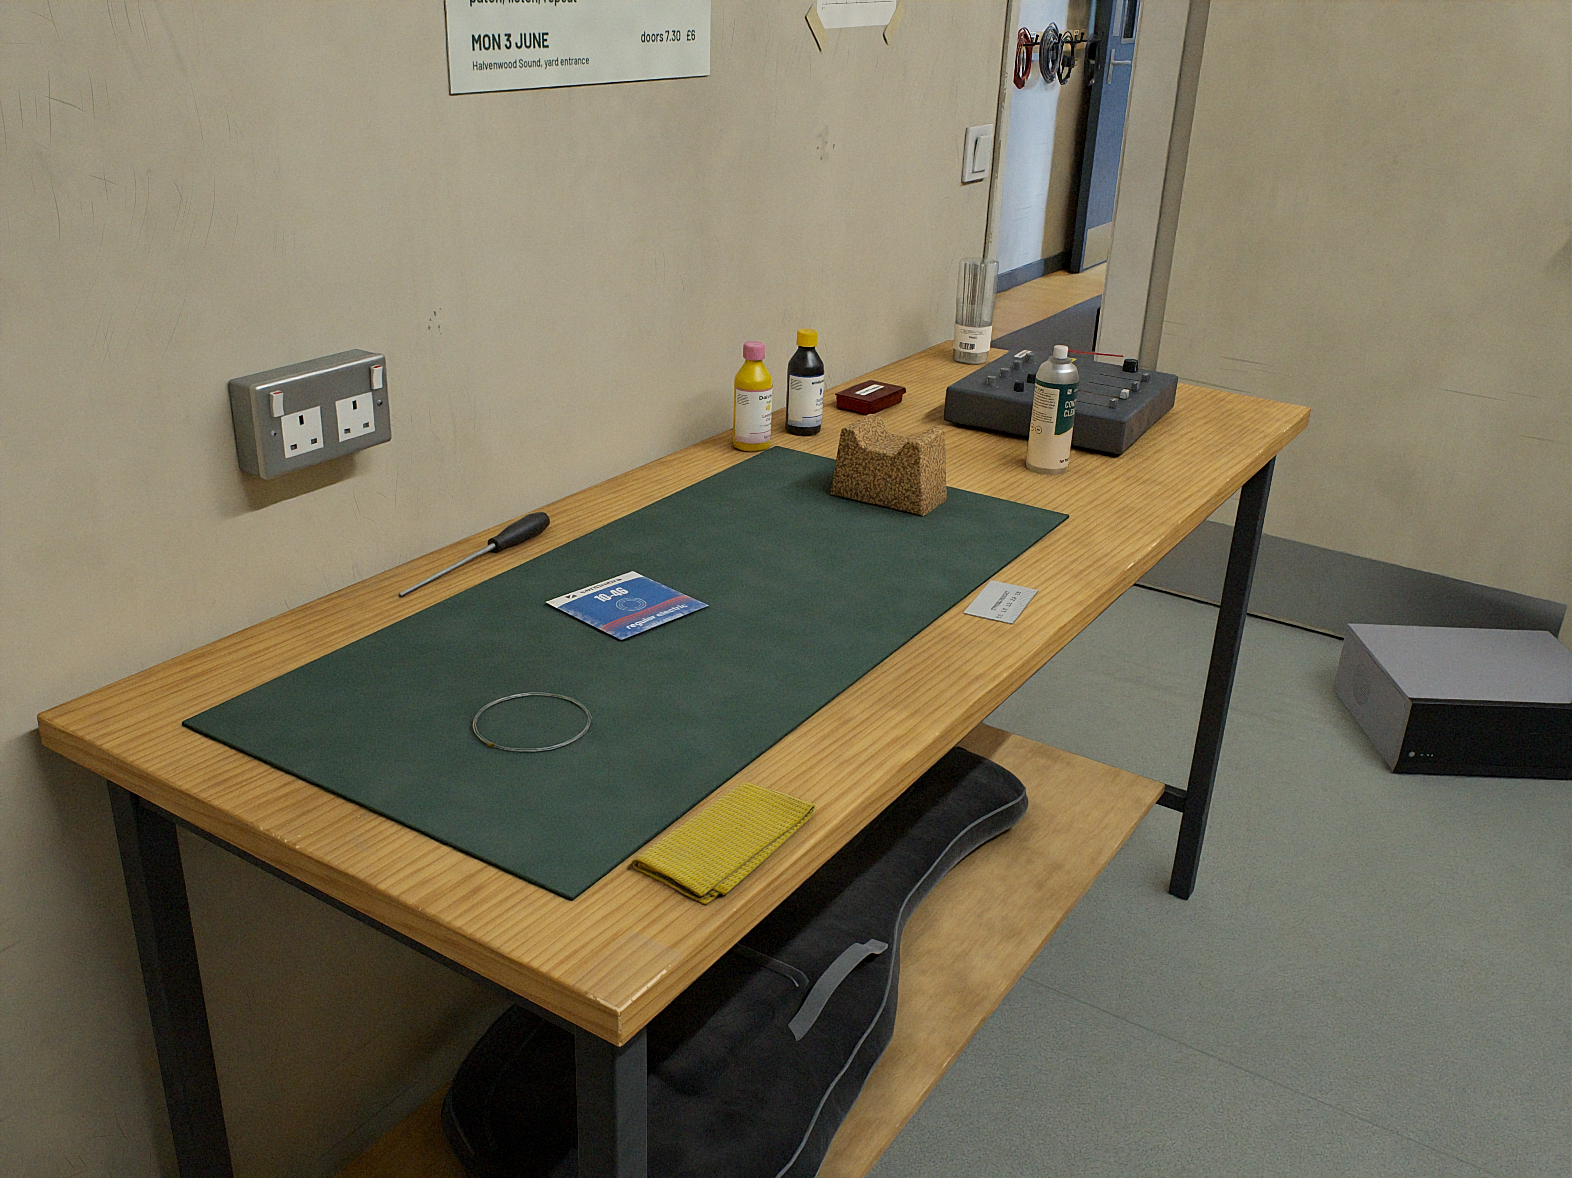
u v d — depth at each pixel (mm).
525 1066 1548
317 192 1255
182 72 1118
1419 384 3081
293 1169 1554
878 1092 1680
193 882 1334
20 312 1058
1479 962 2277
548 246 1523
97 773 1105
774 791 1050
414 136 1330
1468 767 2790
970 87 2249
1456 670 2867
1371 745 2909
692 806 1040
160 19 1092
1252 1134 1920
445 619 1306
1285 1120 1946
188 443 1209
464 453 1495
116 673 1207
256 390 1207
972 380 1934
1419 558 3201
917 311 2292
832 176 1970
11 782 1150
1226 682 2226
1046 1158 1867
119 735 1104
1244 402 2089
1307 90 3011
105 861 1246
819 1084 1571
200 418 1212
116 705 1146
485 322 1472
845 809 1049
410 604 1342
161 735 1106
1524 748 2768
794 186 1896
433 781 1054
